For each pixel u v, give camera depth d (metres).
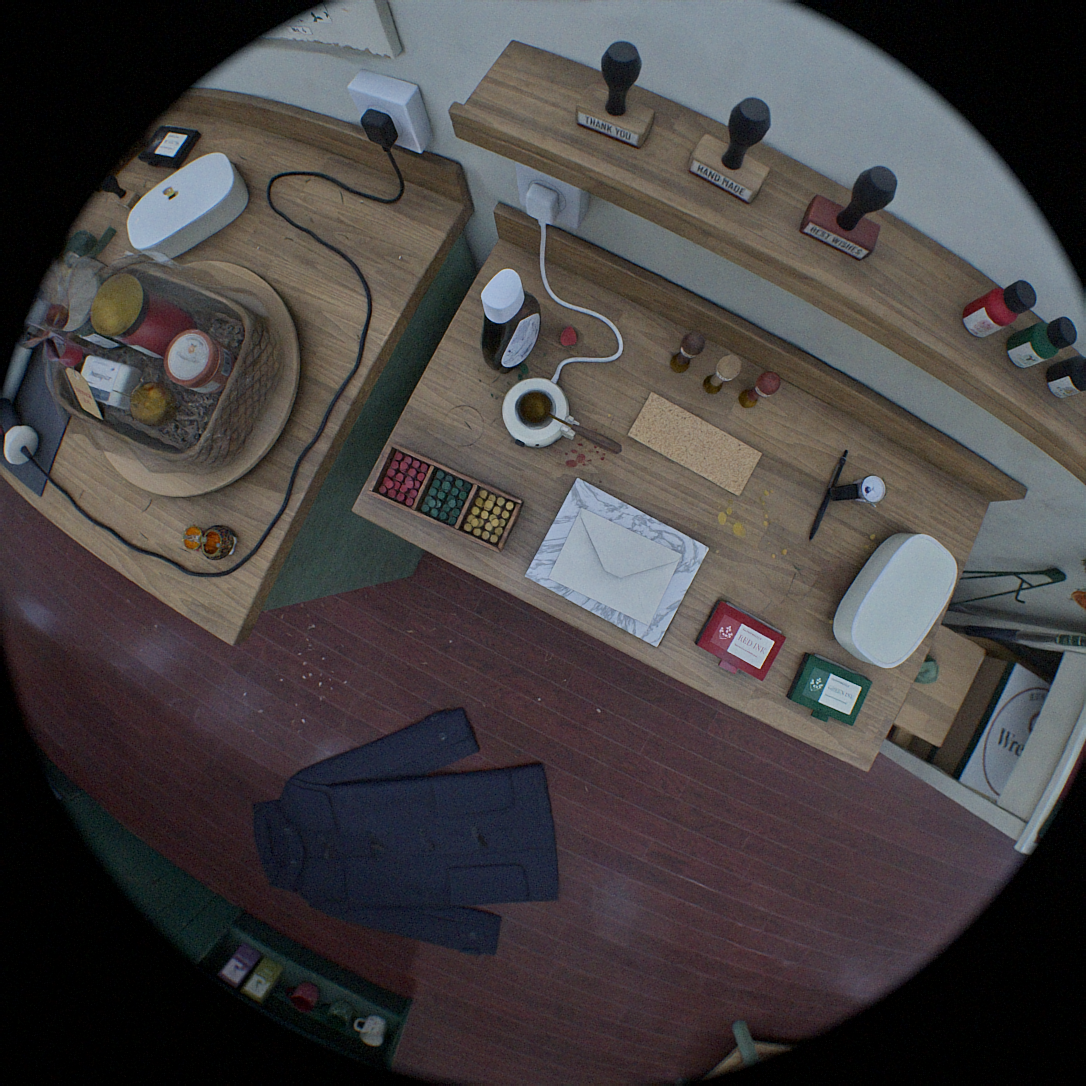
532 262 0.746
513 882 1.518
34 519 1.586
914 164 0.338
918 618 0.655
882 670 0.727
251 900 1.544
